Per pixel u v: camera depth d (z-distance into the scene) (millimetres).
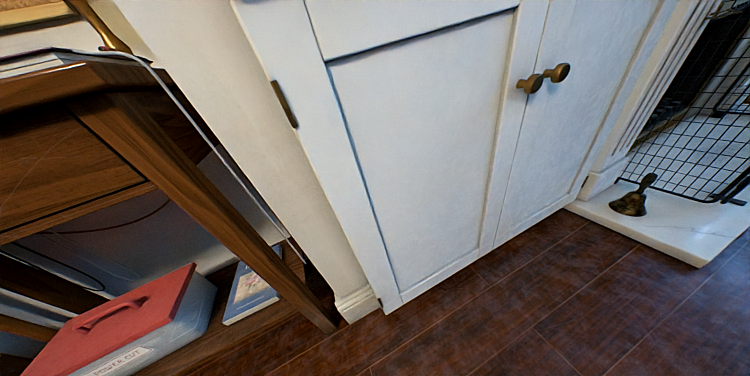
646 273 549
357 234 351
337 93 232
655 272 546
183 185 268
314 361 569
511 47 293
